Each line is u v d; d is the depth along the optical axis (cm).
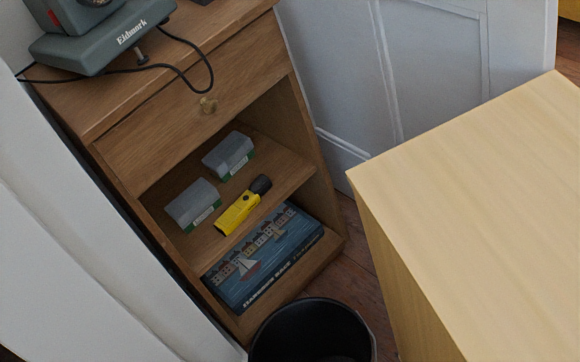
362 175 68.0
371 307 134.0
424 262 56.6
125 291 89.1
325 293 140.9
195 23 85.6
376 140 124.3
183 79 78.1
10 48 94.2
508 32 72.0
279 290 134.2
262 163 125.3
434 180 64.0
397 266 63.9
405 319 78.0
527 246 53.9
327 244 139.9
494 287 52.0
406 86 103.1
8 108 62.3
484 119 68.4
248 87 92.1
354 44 104.5
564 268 50.8
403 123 113.0
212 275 136.7
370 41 99.7
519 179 60.2
